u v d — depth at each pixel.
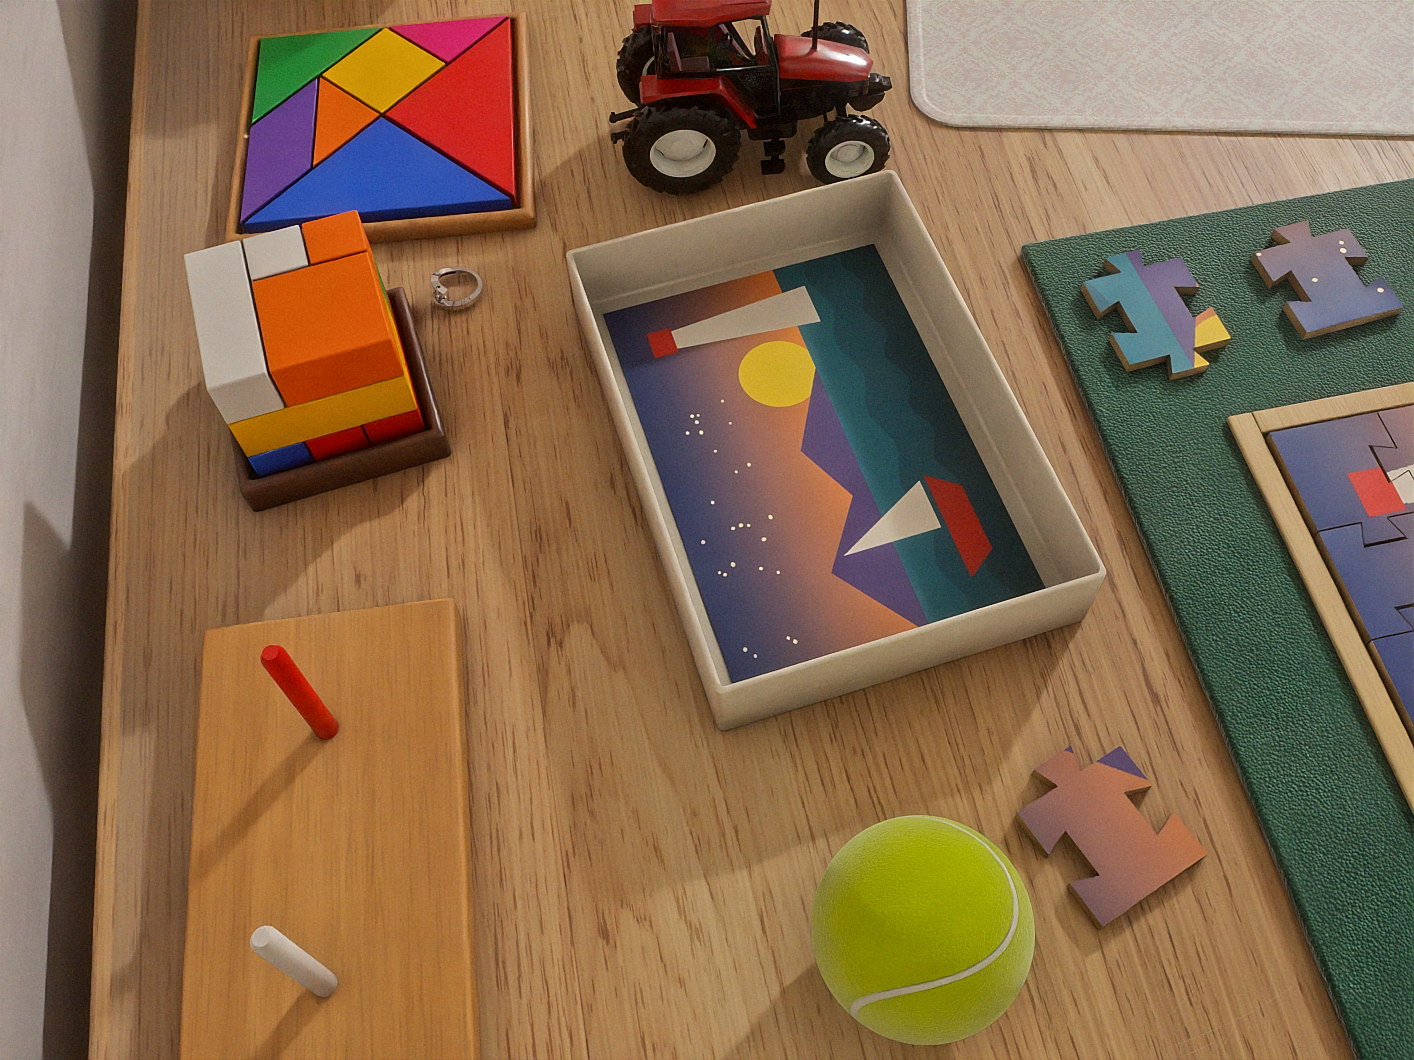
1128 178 0.591
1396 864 0.431
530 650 0.482
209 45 0.647
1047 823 0.442
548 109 0.620
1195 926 0.429
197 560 0.504
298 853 0.433
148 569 0.502
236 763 0.448
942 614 0.483
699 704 0.471
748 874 0.440
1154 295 0.544
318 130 0.599
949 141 0.604
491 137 0.595
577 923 0.434
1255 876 0.436
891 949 0.368
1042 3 0.647
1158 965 0.423
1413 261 0.557
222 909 0.424
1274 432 0.509
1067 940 0.427
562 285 0.567
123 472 0.524
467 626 0.488
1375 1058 0.402
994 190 0.589
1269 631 0.473
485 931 0.433
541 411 0.535
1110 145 0.601
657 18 0.522
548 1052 0.414
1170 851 0.436
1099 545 0.499
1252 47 0.629
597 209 0.588
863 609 0.485
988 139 0.604
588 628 0.486
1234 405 0.522
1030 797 0.451
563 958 0.428
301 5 0.660
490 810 0.453
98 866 0.446
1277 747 0.452
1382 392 0.520
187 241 0.584
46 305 0.540
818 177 0.582
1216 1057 0.409
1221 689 0.463
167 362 0.551
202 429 0.534
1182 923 0.429
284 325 0.471
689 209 0.587
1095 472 0.515
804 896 0.436
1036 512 0.496
